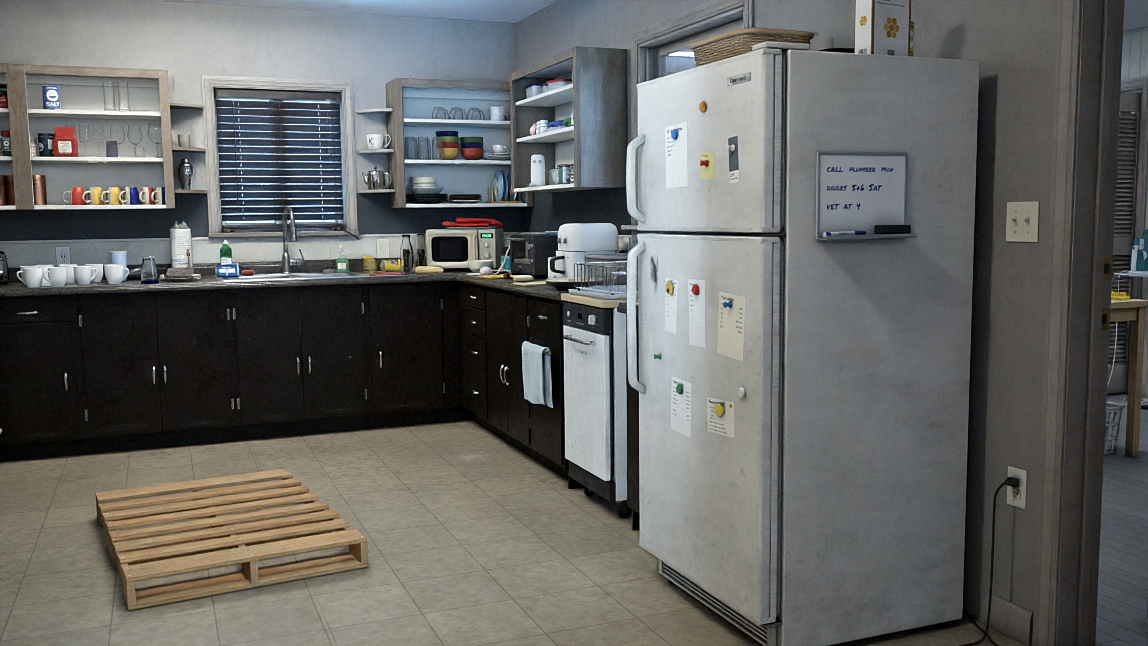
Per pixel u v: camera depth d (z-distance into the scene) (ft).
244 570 11.699
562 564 12.095
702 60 10.701
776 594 9.298
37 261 19.113
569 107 19.564
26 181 18.100
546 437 15.968
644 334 11.080
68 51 18.989
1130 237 22.399
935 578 9.960
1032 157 9.385
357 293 19.444
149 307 18.081
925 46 10.596
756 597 9.227
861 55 9.050
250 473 15.155
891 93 9.211
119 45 19.301
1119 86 9.045
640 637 9.976
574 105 16.973
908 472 9.705
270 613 10.698
